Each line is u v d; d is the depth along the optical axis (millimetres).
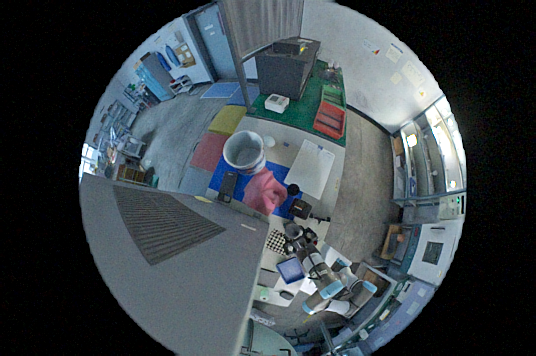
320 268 232
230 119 883
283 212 543
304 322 940
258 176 568
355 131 1459
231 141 472
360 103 1273
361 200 1280
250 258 163
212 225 230
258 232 328
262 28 186
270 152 595
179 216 181
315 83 709
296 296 1079
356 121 1498
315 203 547
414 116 604
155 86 1072
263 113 643
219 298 61
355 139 1432
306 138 606
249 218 480
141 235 65
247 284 98
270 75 491
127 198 89
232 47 199
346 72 871
